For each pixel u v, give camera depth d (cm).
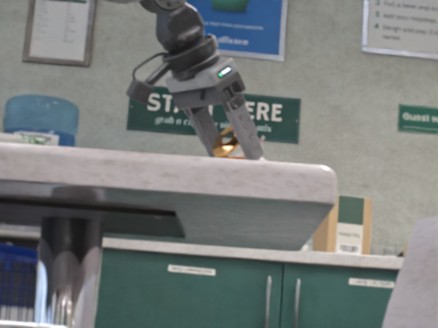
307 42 437.9
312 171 105.7
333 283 363.8
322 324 361.0
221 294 359.5
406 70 440.0
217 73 108.5
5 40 425.9
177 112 426.4
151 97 426.4
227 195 105.1
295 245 151.9
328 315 361.8
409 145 434.7
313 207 109.2
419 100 438.4
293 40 437.5
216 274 360.5
